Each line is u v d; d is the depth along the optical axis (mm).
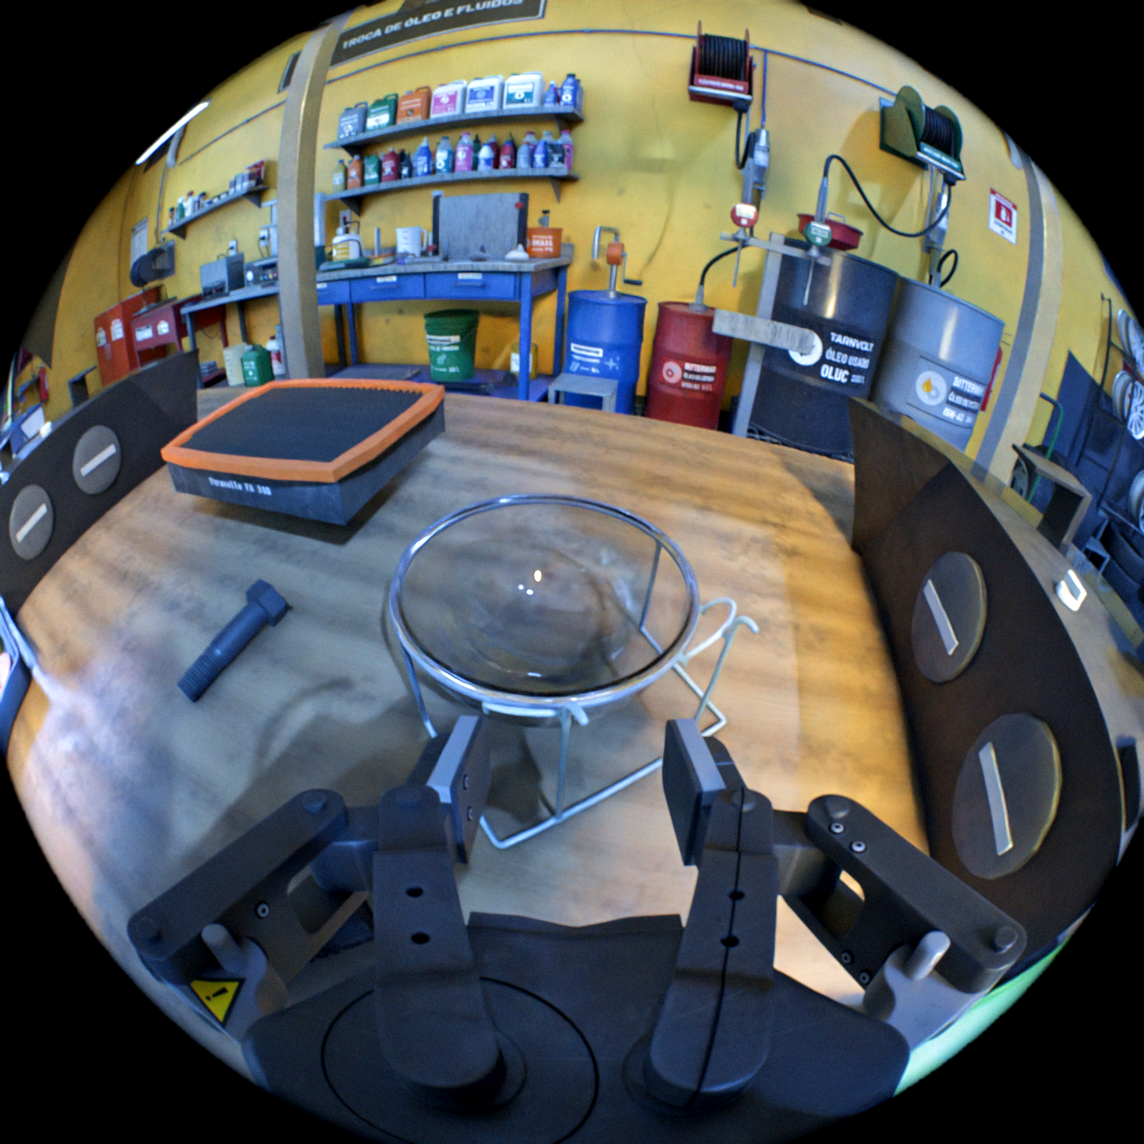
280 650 284
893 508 353
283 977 51
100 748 190
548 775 241
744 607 352
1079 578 174
